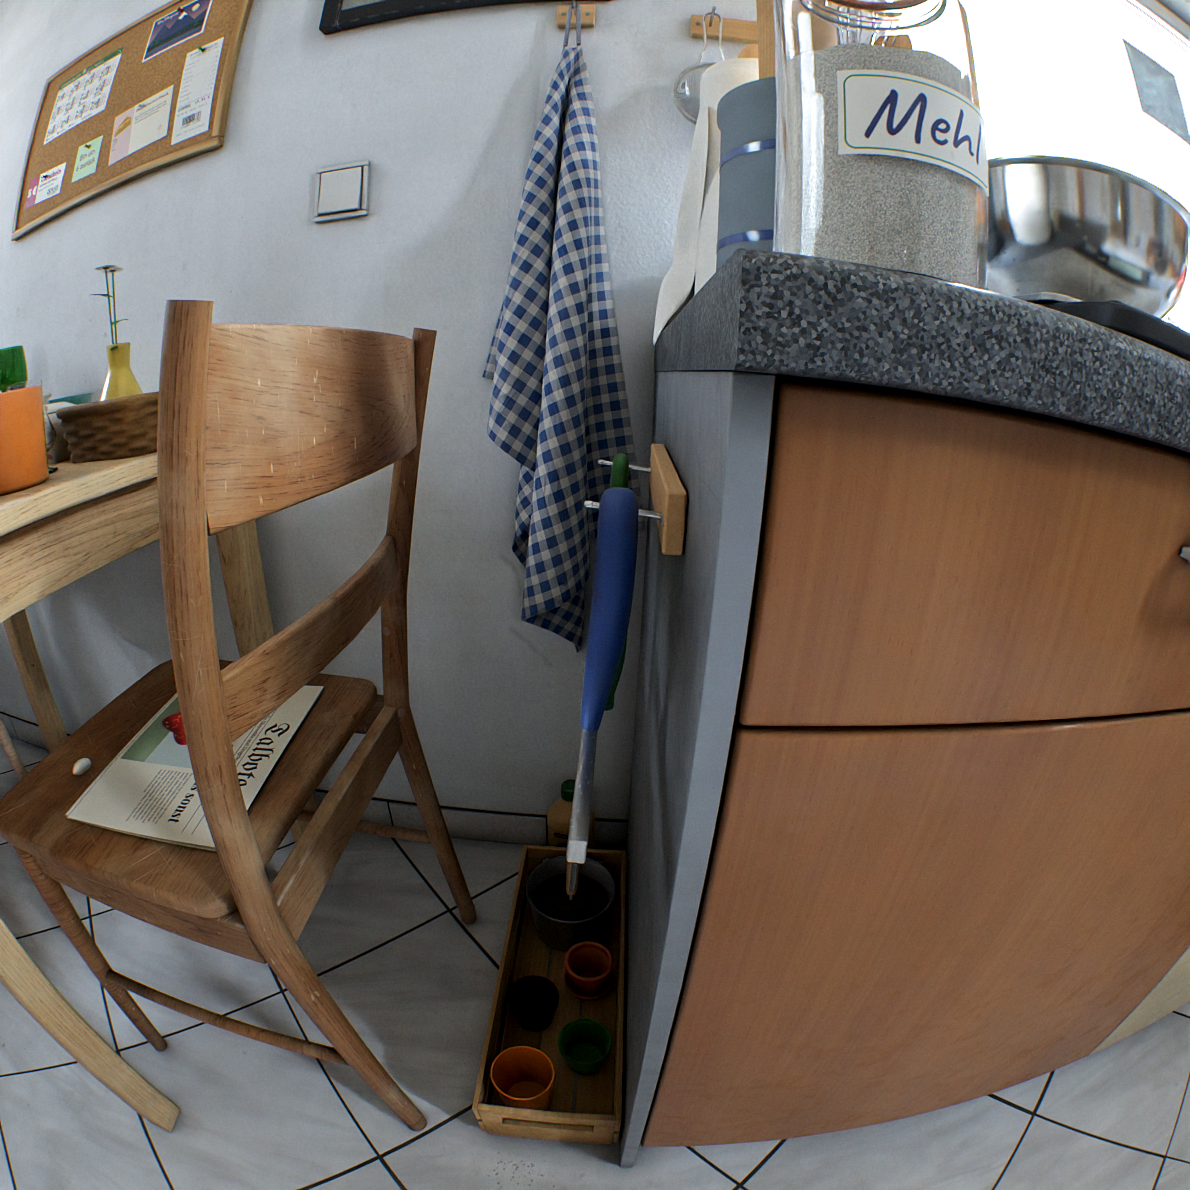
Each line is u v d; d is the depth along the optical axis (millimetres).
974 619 218
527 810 1000
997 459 194
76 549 448
